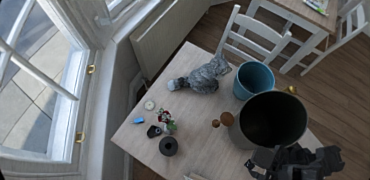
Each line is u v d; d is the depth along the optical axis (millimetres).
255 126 780
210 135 841
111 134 1042
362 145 1585
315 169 370
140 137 820
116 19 986
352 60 2042
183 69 982
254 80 926
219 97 924
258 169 786
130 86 1518
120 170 1165
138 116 860
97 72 879
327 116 1706
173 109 884
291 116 668
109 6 949
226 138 839
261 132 768
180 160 788
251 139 743
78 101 726
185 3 1398
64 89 626
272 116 764
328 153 571
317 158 549
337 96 1809
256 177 484
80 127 721
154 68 1532
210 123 865
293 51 2025
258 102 718
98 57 895
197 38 2018
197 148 813
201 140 829
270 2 1326
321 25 1206
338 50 2090
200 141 827
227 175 771
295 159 884
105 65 922
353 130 1653
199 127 854
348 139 1611
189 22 1710
